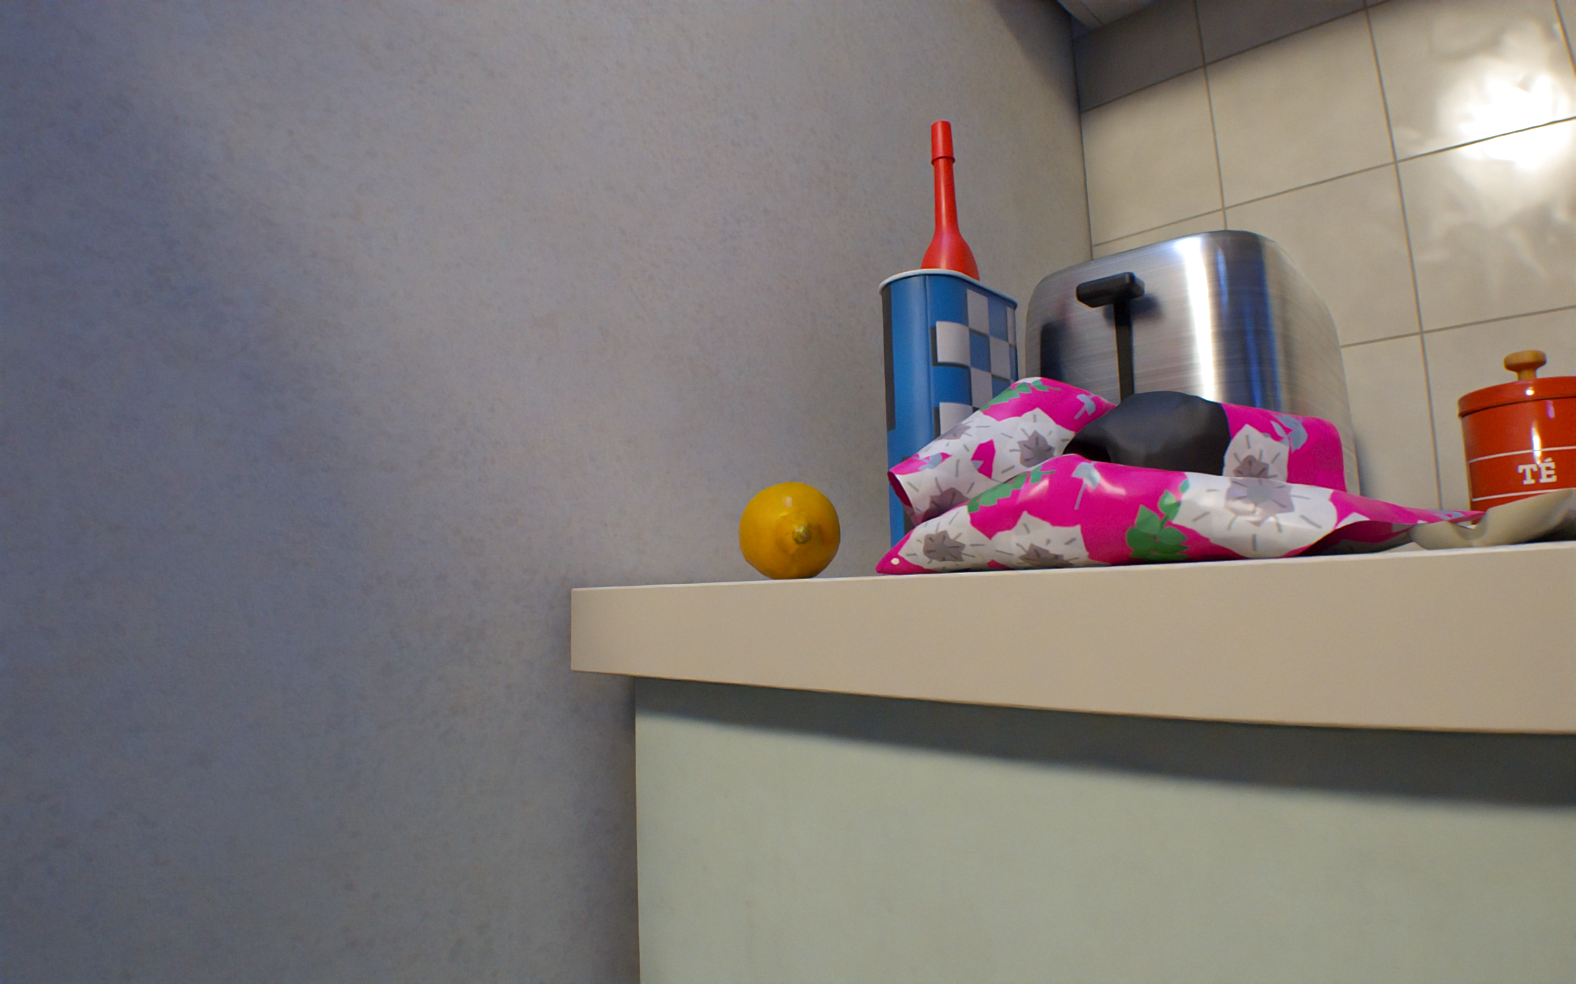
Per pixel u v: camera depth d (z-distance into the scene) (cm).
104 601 28.0
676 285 48.1
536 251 41.9
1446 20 65.6
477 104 40.2
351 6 35.9
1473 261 64.5
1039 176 81.7
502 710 38.6
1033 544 30.8
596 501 43.1
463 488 38.2
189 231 30.9
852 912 30.7
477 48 40.4
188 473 30.4
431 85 38.5
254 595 31.7
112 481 28.5
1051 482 30.2
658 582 45.4
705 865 36.3
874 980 29.8
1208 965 22.1
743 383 51.2
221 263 31.7
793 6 57.7
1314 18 73.4
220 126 31.9
